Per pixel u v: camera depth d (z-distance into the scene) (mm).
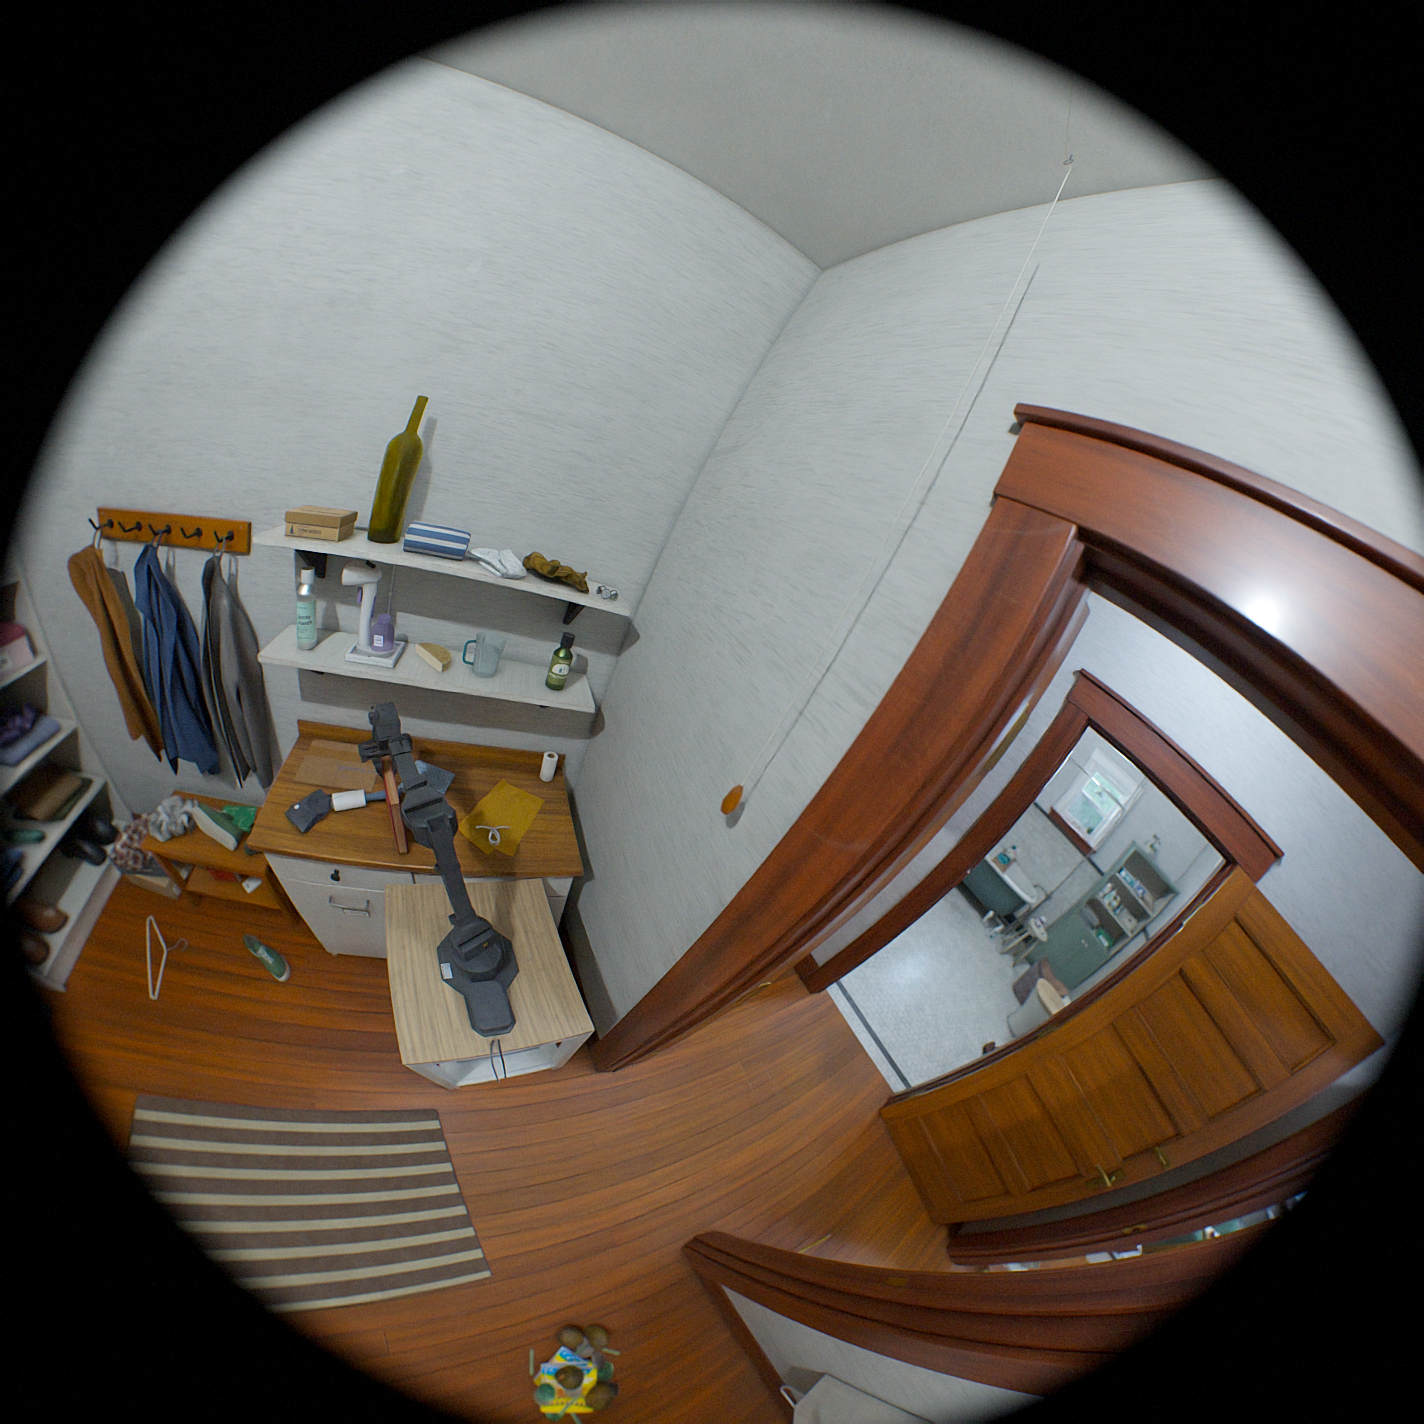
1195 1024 345
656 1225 563
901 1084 1429
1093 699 1009
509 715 1166
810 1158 967
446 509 711
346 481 505
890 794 404
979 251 229
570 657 1012
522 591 956
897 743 405
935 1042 1756
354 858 642
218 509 279
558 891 1116
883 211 283
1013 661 318
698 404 823
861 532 494
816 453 582
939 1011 2017
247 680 526
